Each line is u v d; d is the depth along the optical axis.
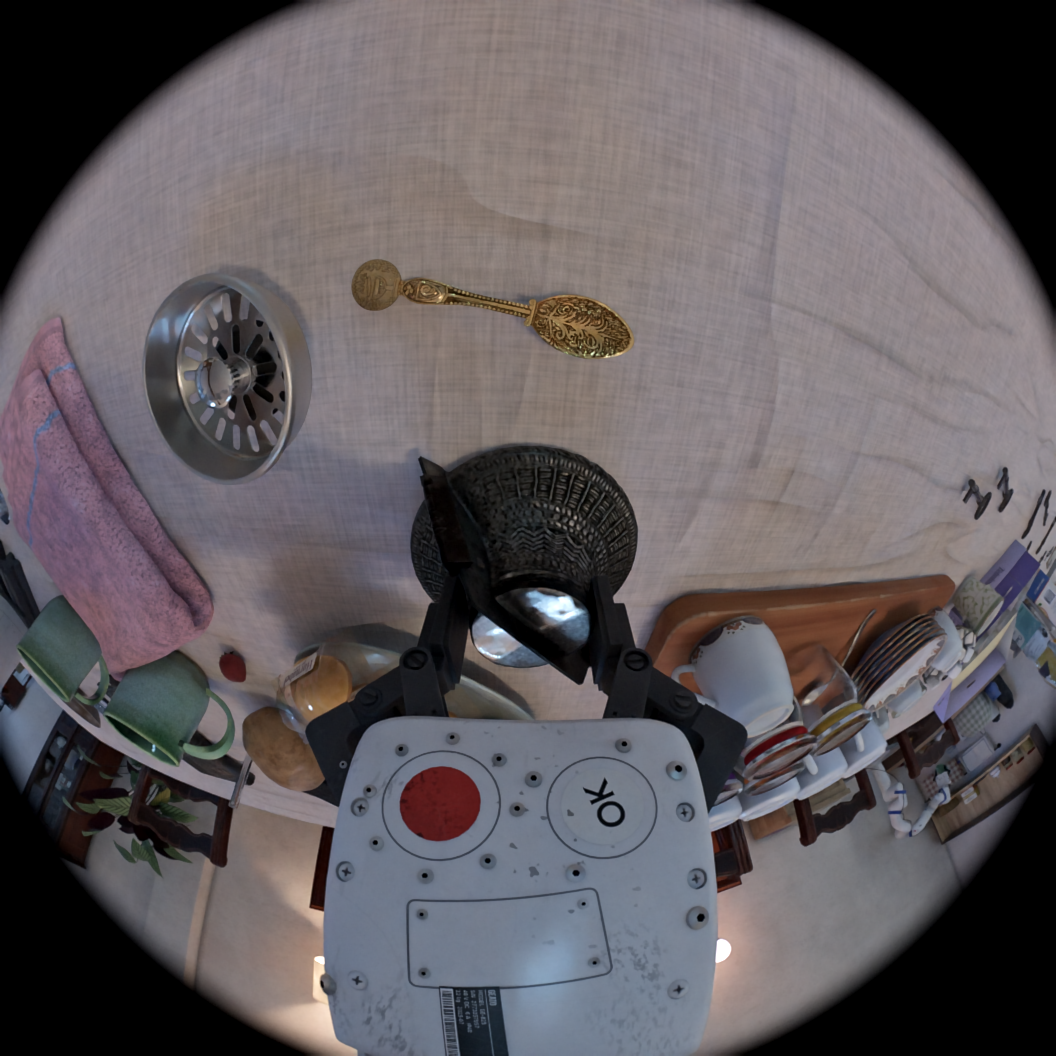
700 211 0.107
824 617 0.224
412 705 0.107
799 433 0.165
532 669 0.255
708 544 0.202
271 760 0.239
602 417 0.159
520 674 0.257
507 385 0.149
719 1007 0.644
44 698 1.310
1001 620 0.260
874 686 0.235
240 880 1.092
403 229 0.110
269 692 0.271
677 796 0.074
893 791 1.255
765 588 0.228
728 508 0.189
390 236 0.111
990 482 0.191
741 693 0.177
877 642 0.248
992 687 0.954
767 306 0.129
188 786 0.698
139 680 0.190
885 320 0.125
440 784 0.078
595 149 0.093
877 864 1.079
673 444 0.167
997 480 0.190
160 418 0.101
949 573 0.261
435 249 0.116
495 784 0.078
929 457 0.174
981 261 0.078
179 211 0.081
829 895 1.045
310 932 0.978
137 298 0.099
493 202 0.106
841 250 0.107
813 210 0.098
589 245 0.118
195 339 0.101
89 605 0.167
